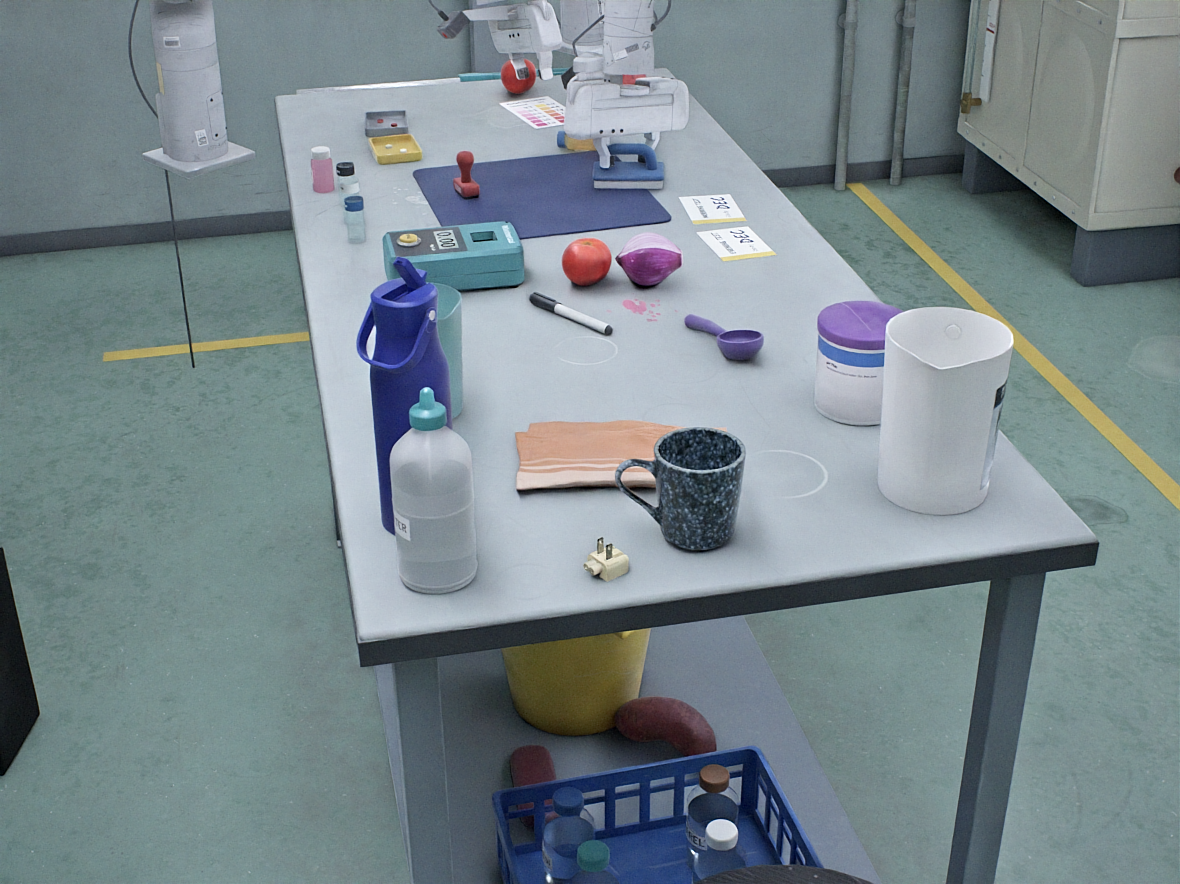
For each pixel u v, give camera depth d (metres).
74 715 2.653
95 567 3.041
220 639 2.839
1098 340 3.884
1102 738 2.586
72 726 2.628
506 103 2.680
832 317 1.687
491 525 1.528
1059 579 2.987
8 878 2.322
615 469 1.607
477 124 2.587
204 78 2.353
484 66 4.369
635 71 2.244
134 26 4.180
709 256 2.101
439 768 1.503
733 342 1.806
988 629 1.608
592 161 2.417
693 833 2.038
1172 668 2.746
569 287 2.016
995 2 4.383
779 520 1.533
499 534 1.514
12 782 2.507
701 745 2.243
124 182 4.374
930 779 2.505
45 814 2.443
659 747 2.305
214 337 3.927
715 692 2.415
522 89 2.707
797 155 4.781
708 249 2.122
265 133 4.396
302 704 2.678
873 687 2.709
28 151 4.275
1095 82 3.941
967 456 1.506
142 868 2.342
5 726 2.518
